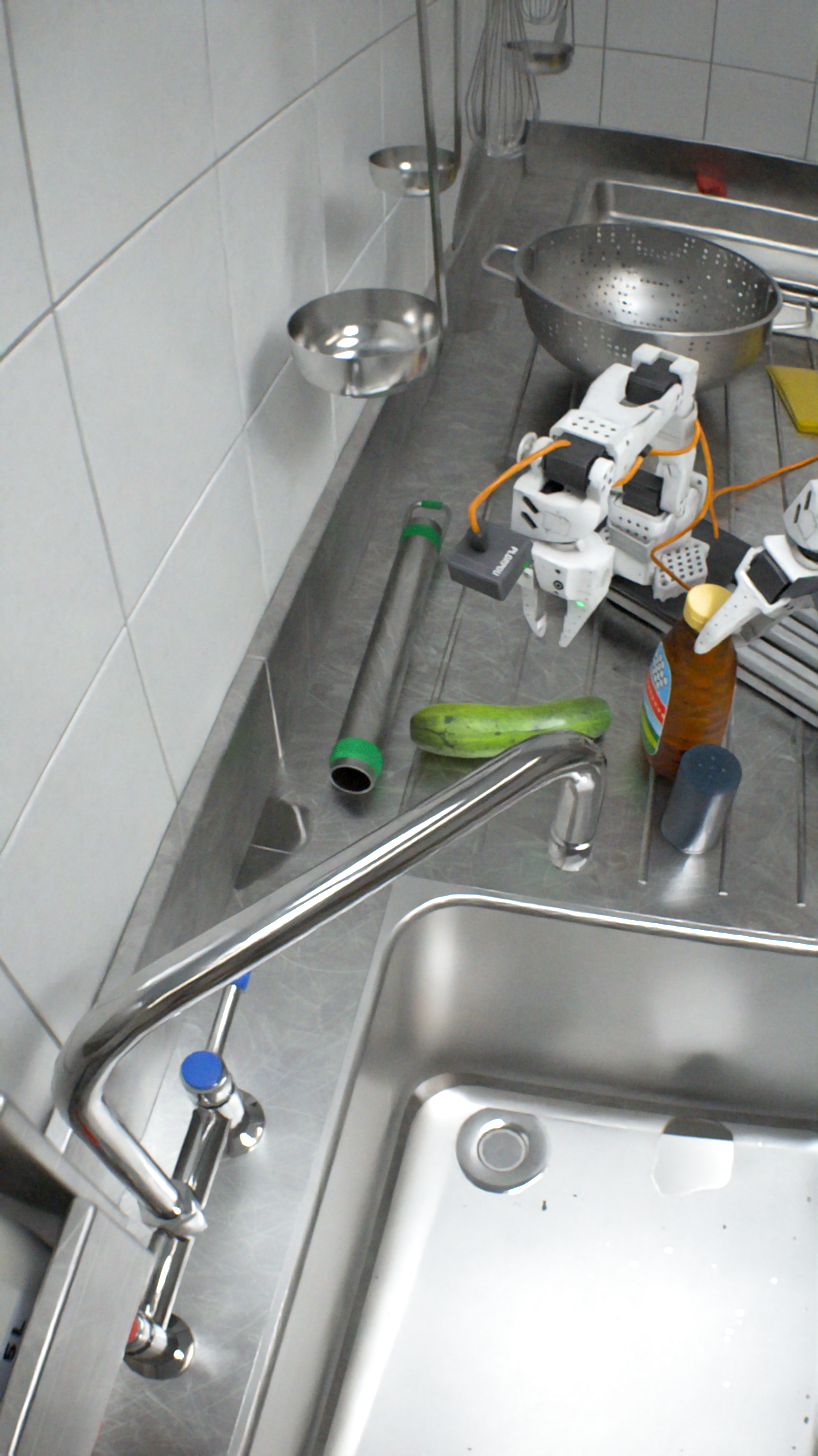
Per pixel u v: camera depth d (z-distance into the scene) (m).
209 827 0.716
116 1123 0.430
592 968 0.823
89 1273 0.230
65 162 0.404
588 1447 0.759
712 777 0.760
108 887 0.605
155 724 0.649
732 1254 0.888
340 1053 0.699
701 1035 0.877
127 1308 0.260
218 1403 0.524
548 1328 0.848
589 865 0.804
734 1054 0.895
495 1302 0.869
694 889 0.786
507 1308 0.864
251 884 0.794
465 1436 0.772
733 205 1.527
